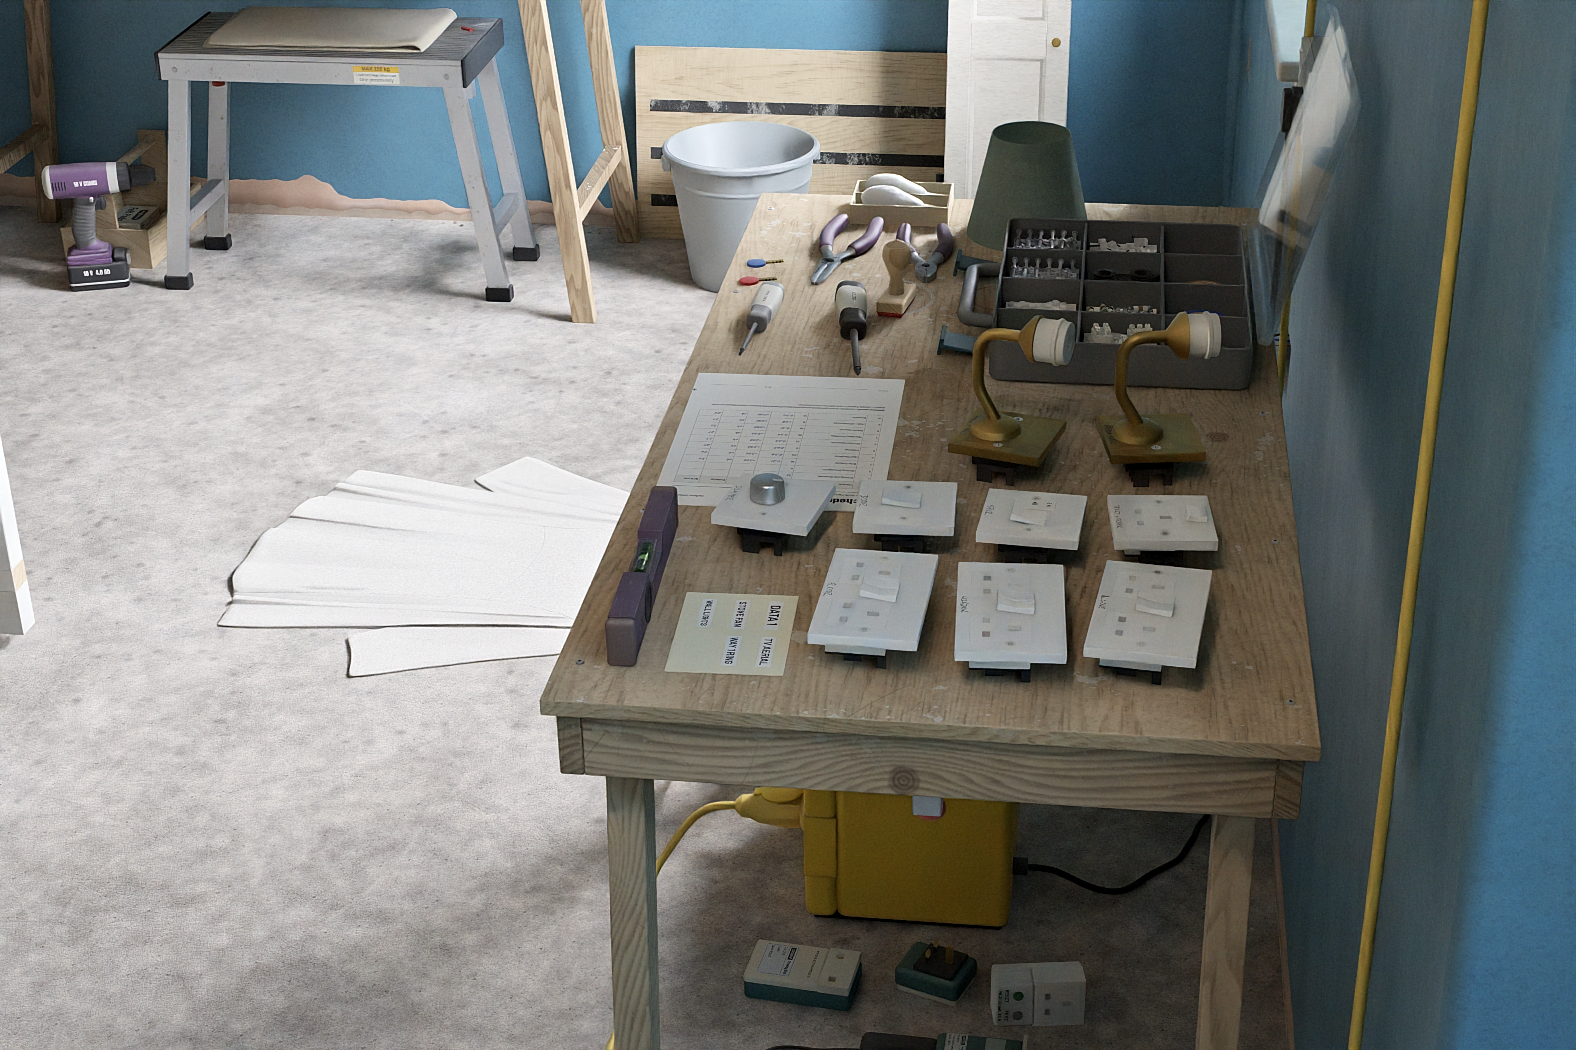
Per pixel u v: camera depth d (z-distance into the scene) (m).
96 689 3.442
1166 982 2.810
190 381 4.429
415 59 4.528
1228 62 4.807
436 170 5.142
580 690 1.871
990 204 2.721
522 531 3.851
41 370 4.484
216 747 3.298
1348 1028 2.127
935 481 2.193
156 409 4.318
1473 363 1.600
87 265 4.824
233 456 4.136
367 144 5.136
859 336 2.486
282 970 2.853
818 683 1.875
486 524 3.875
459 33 4.680
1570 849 1.519
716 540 2.094
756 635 1.942
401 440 4.185
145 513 3.944
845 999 2.758
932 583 1.946
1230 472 2.202
